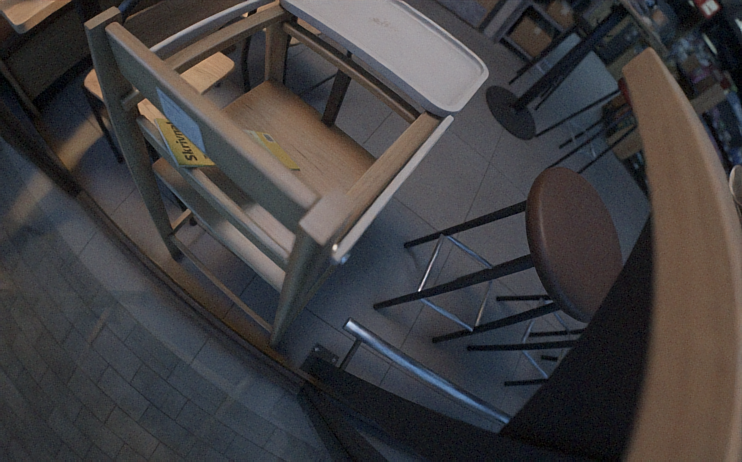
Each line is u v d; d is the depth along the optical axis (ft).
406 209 4.226
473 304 4.094
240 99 1.877
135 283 2.775
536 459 0.469
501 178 5.143
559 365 0.668
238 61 4.152
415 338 3.658
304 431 2.879
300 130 1.947
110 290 2.637
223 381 2.793
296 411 2.933
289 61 4.463
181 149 1.135
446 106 1.428
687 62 5.388
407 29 1.660
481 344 3.932
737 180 0.472
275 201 0.769
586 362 0.592
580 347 0.641
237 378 2.855
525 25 6.366
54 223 2.540
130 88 0.983
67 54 2.612
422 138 1.398
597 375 0.537
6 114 1.181
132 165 1.373
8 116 1.209
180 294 2.656
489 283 3.193
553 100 7.206
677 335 0.219
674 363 0.204
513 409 3.757
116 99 0.951
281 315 1.439
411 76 1.491
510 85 6.510
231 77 4.015
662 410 0.185
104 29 0.653
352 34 1.470
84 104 3.072
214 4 1.386
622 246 6.218
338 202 0.692
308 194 0.692
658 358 0.228
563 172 1.775
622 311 0.578
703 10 8.077
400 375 3.440
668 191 0.331
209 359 2.821
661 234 0.314
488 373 3.821
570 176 1.791
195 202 1.572
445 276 4.087
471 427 0.713
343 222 0.703
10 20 0.831
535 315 2.146
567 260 1.493
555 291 1.469
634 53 10.179
